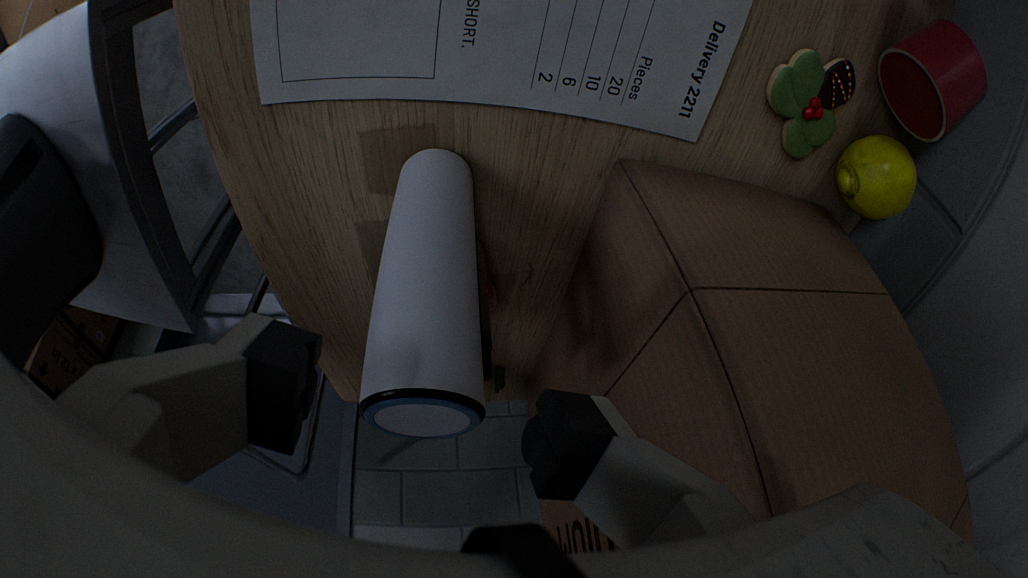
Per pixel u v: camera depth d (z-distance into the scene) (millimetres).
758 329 143
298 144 194
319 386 1108
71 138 124
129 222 202
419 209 169
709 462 128
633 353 203
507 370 437
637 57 172
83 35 76
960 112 87
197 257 360
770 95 181
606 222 243
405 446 1227
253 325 52
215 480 1114
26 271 107
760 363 130
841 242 226
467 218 183
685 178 226
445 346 125
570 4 149
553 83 184
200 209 1151
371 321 140
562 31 161
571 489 64
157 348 1288
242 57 143
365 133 197
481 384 132
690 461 140
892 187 167
